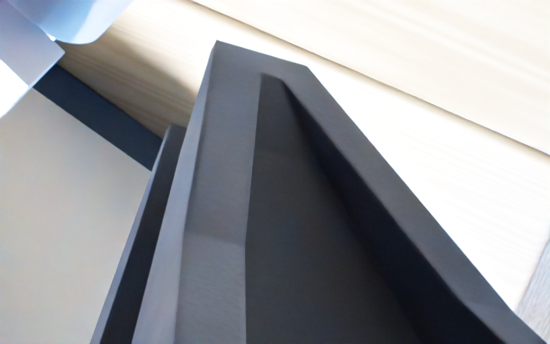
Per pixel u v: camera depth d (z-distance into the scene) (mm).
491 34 276
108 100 384
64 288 344
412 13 282
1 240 340
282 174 132
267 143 134
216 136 125
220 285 103
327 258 125
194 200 114
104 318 138
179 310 98
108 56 362
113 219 363
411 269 123
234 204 116
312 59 318
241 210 116
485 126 306
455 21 278
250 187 120
